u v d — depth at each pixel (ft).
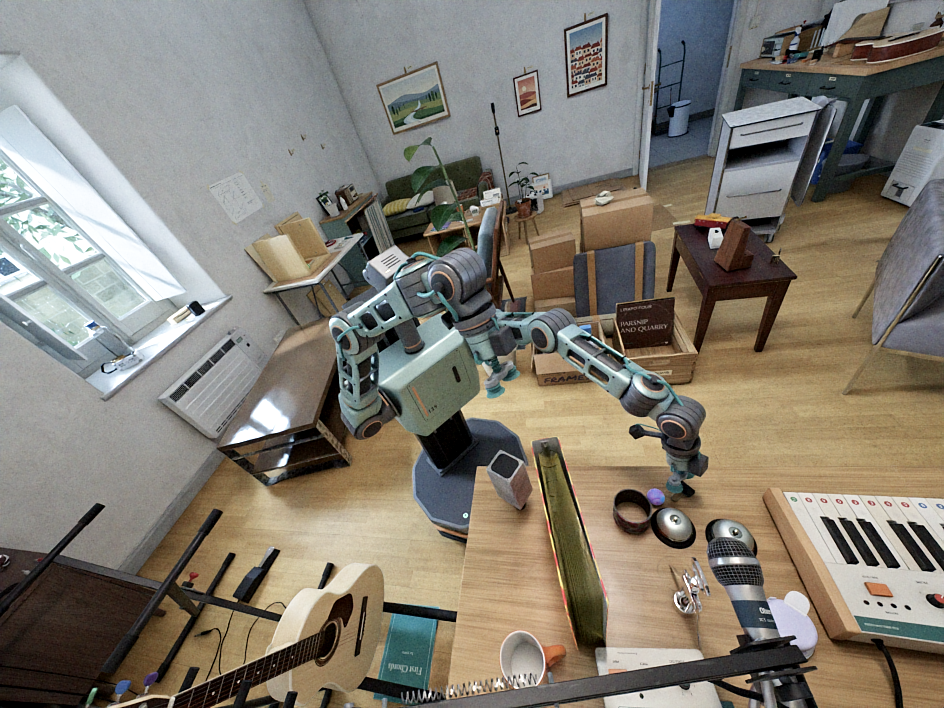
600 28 11.777
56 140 6.235
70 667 4.329
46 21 5.781
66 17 6.037
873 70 7.318
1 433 4.900
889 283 4.591
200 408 7.269
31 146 5.967
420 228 15.056
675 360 5.663
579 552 1.544
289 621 3.142
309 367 7.214
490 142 14.704
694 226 6.787
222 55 9.001
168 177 7.413
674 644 1.920
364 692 4.014
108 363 7.157
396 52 13.128
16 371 5.091
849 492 2.226
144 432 6.546
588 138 14.060
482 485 2.988
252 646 4.728
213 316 8.077
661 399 2.067
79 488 5.615
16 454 5.014
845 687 1.649
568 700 0.871
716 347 6.429
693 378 6.049
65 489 5.460
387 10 12.358
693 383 5.971
